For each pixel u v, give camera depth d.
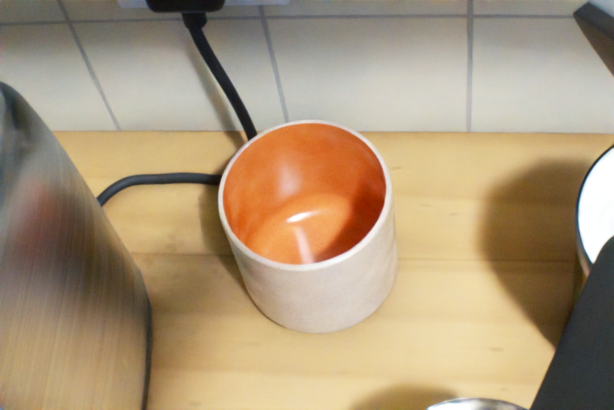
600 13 0.087
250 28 0.526
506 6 0.496
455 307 0.538
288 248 0.565
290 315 0.515
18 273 0.377
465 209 0.566
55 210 0.411
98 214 0.473
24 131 0.398
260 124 0.599
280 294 0.496
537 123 0.576
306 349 0.536
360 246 0.471
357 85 0.560
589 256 0.402
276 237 0.569
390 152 0.589
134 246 0.577
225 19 0.521
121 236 0.581
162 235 0.579
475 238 0.556
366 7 0.505
